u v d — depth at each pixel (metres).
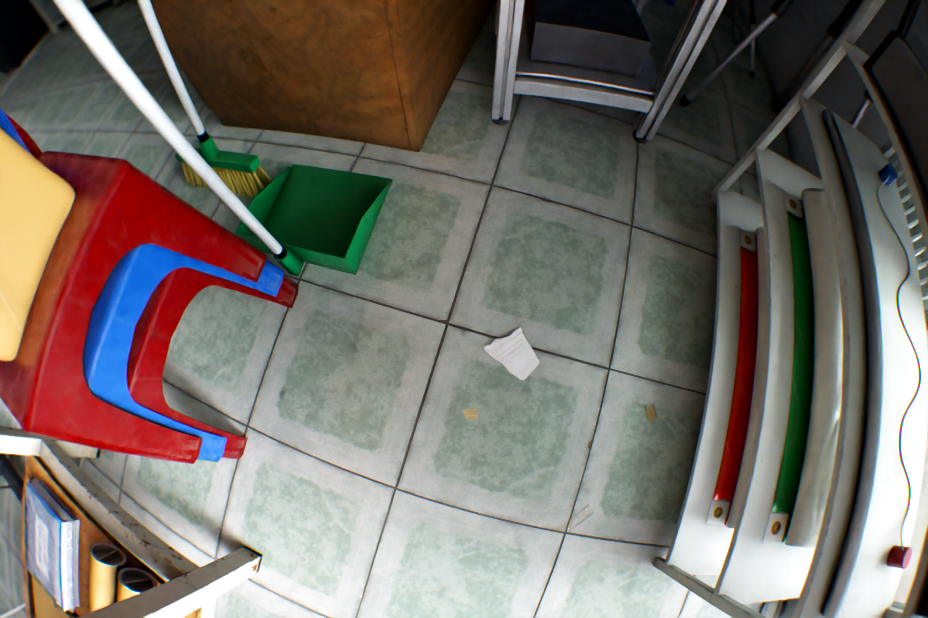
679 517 0.532
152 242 0.344
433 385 0.653
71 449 0.500
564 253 0.724
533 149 0.800
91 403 0.283
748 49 0.995
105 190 0.269
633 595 0.525
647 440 0.617
